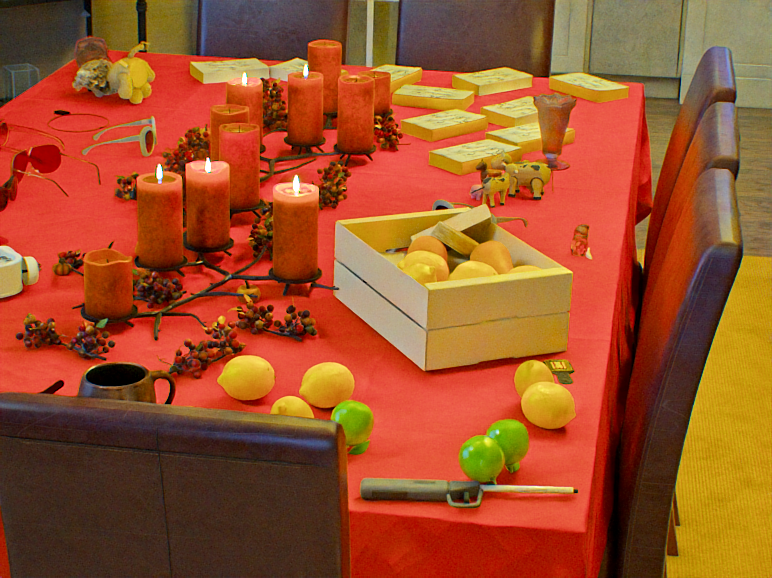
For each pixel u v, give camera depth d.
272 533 1.999
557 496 2.276
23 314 2.836
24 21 5.863
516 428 2.313
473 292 2.631
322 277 3.036
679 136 3.634
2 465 2.010
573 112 4.149
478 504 2.226
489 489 2.268
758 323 4.974
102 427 1.955
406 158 3.745
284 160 3.663
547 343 2.722
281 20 4.631
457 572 2.230
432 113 4.107
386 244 2.946
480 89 4.268
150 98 4.172
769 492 3.979
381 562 2.244
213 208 3.049
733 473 4.066
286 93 4.251
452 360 2.656
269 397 2.551
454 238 2.817
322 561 2.011
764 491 3.983
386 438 2.431
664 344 2.649
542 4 4.518
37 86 4.249
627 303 3.575
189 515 2.005
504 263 2.778
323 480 1.945
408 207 3.422
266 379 2.514
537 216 3.389
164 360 2.671
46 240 3.183
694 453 4.161
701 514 3.869
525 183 3.483
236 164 3.241
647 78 7.437
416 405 2.538
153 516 2.014
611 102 4.247
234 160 3.239
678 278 2.680
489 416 2.508
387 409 2.522
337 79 3.943
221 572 2.043
